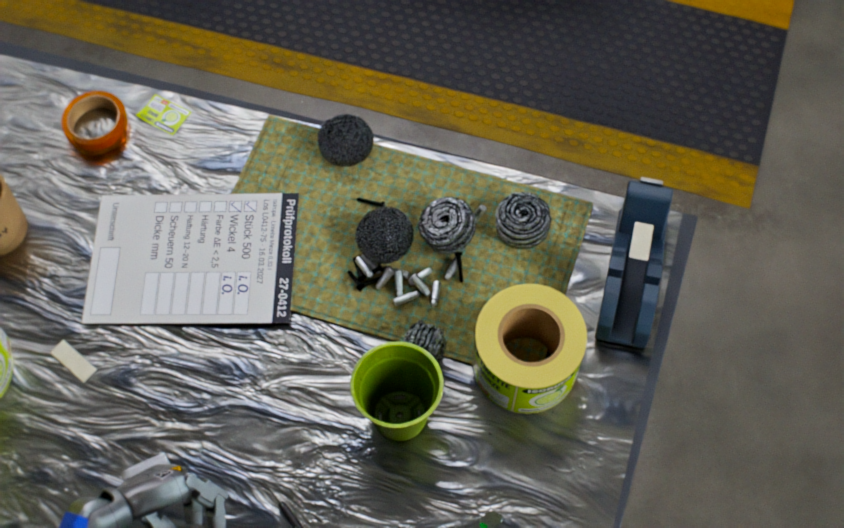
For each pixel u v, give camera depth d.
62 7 3.165
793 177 2.904
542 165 2.928
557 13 3.128
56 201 1.911
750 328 2.729
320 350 1.790
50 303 1.830
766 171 2.913
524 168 2.925
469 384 1.762
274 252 1.854
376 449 1.720
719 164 2.918
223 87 3.045
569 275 1.834
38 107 1.993
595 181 2.906
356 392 1.650
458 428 1.733
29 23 3.147
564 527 1.666
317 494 1.692
